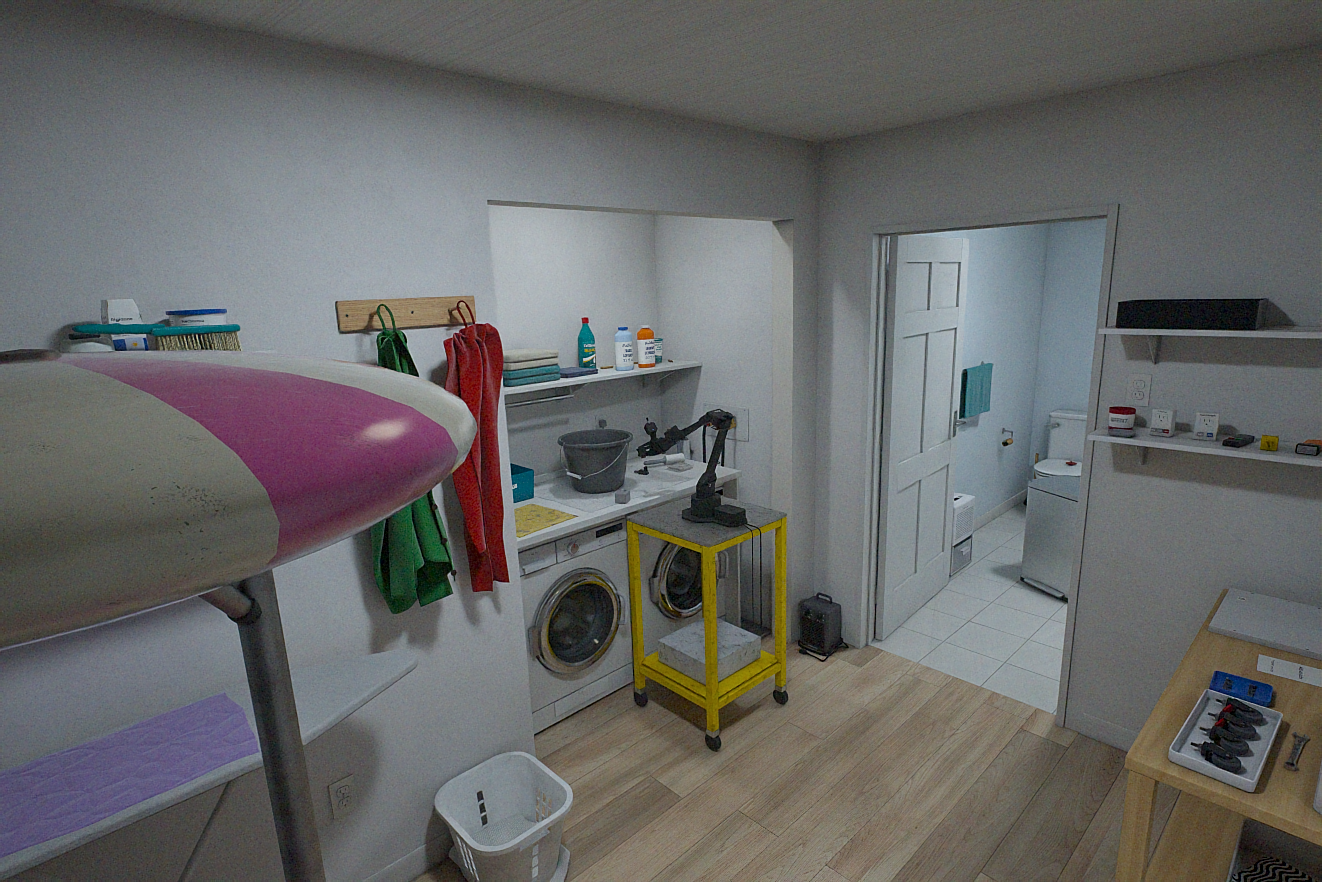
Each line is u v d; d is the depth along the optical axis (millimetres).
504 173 2139
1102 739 2781
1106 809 2437
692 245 3681
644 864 2274
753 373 3541
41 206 1434
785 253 3215
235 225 1673
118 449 334
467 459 2056
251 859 1901
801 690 3207
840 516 3498
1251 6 1699
